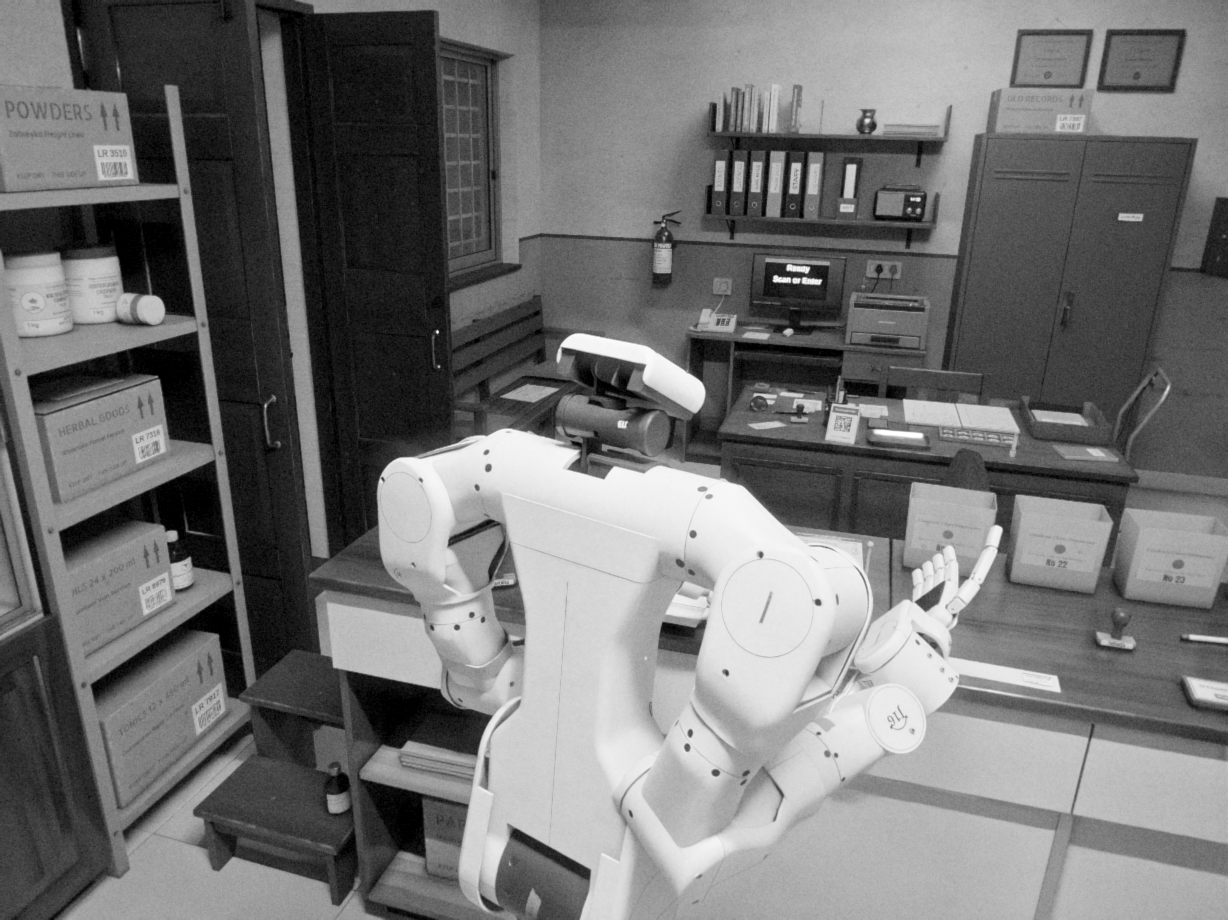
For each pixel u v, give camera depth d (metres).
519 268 5.046
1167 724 1.311
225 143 2.177
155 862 2.196
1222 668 1.445
